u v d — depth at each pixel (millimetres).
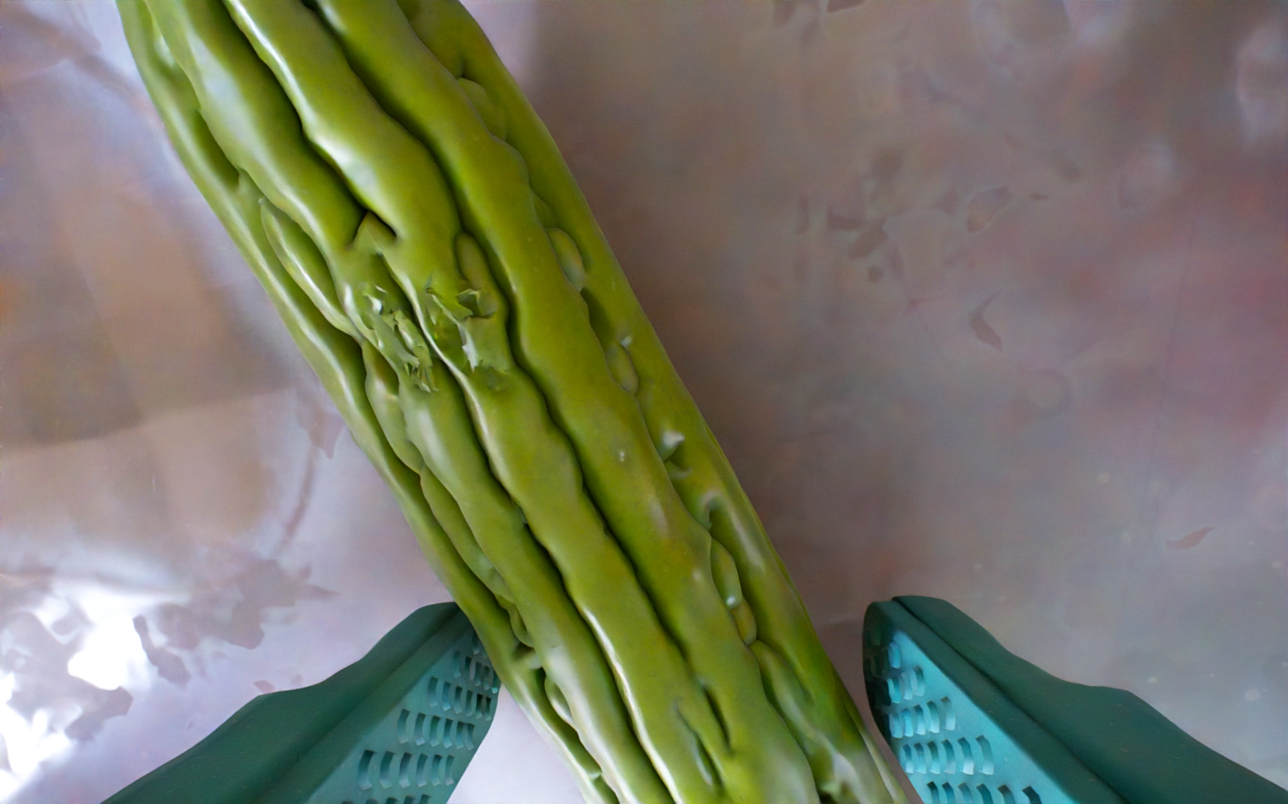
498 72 67
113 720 130
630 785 79
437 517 73
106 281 108
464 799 125
